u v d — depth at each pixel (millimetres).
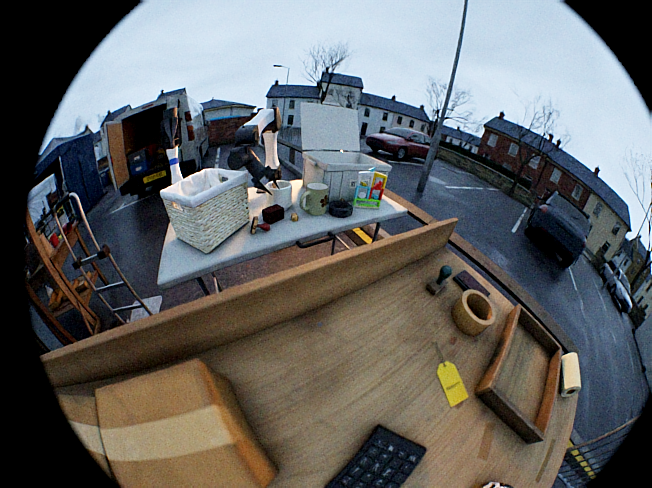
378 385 246
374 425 195
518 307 358
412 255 458
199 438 75
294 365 250
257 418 172
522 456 100
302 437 166
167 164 2030
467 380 255
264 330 284
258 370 229
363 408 214
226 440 86
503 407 180
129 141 1382
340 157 1075
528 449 107
